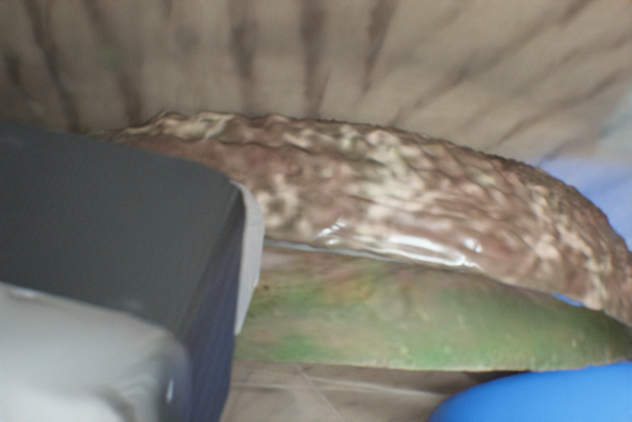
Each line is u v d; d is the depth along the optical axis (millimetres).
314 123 159
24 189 78
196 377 79
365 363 215
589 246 157
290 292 211
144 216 77
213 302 77
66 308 86
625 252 166
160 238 76
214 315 79
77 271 74
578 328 193
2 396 71
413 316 208
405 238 148
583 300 154
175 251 76
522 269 150
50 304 86
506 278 149
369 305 209
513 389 251
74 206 77
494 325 203
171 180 78
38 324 82
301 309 212
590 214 164
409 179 152
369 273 205
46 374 75
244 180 152
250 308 215
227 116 163
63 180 78
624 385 243
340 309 211
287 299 212
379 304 208
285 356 220
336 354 216
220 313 82
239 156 155
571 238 156
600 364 190
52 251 75
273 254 205
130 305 73
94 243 75
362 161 153
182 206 77
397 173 152
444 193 151
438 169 154
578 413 242
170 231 76
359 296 208
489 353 205
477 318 204
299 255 205
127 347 82
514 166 162
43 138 80
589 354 192
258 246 122
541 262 152
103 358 79
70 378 75
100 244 75
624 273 160
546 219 155
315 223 149
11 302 85
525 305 198
